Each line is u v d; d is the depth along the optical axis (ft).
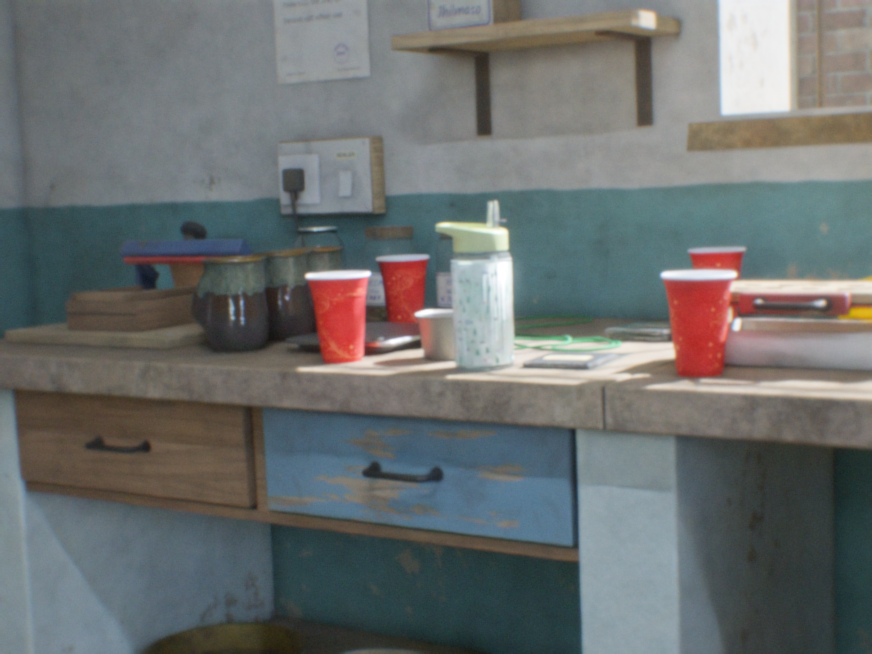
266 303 6.203
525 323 6.880
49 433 6.540
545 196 7.112
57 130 8.974
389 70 7.540
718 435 4.563
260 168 8.100
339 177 7.630
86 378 6.145
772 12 7.120
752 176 6.511
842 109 6.250
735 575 5.375
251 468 5.929
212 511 6.093
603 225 6.954
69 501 6.988
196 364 5.793
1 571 6.864
